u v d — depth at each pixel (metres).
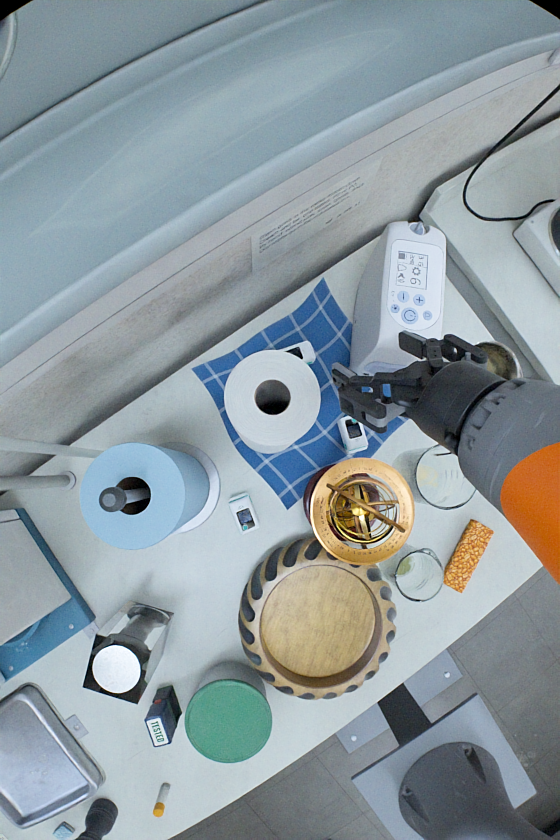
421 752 0.840
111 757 0.645
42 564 0.621
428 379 0.389
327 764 1.504
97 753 0.645
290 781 1.491
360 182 0.557
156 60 0.206
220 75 0.221
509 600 1.597
